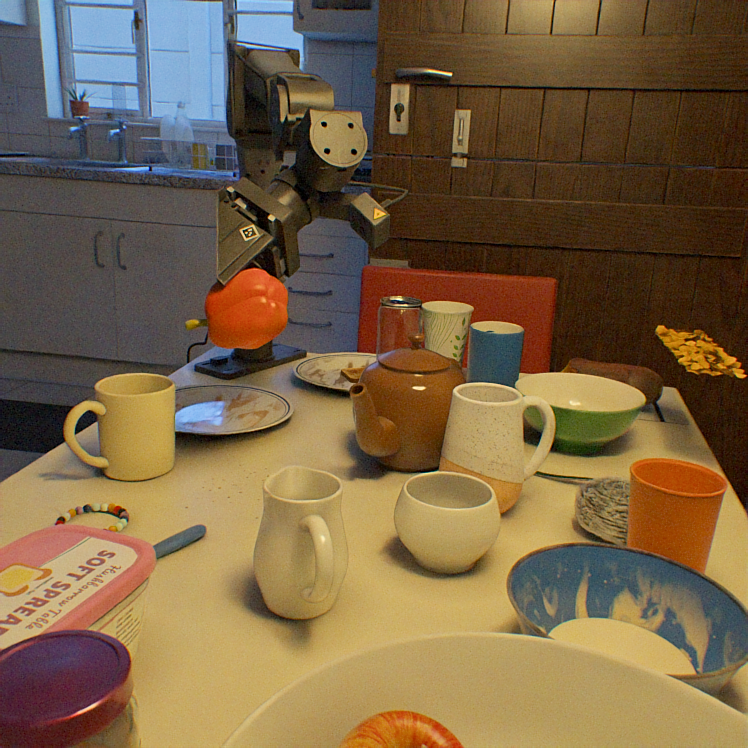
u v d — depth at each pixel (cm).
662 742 43.0
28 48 371.6
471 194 184.5
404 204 185.7
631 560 64.2
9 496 81.8
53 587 52.4
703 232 177.5
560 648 45.8
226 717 53.0
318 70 349.6
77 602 50.9
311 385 120.4
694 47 168.6
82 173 318.1
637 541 68.7
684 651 59.8
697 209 176.4
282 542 61.1
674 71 170.2
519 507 84.0
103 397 83.7
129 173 314.5
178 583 67.6
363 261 308.8
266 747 39.3
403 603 66.1
